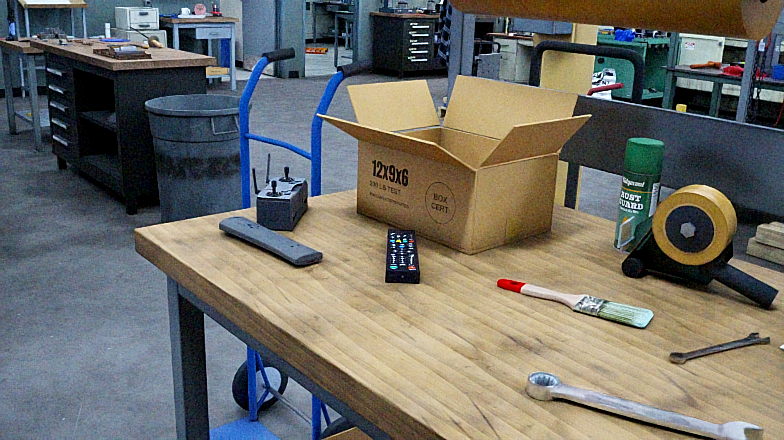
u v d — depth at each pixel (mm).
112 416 2361
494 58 7560
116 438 2249
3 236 3900
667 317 1074
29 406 2388
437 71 11877
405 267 1167
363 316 1041
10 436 2227
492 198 1292
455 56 1722
